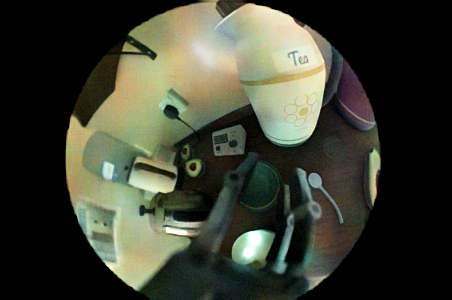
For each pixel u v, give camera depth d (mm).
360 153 55
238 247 99
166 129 414
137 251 433
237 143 225
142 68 128
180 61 141
